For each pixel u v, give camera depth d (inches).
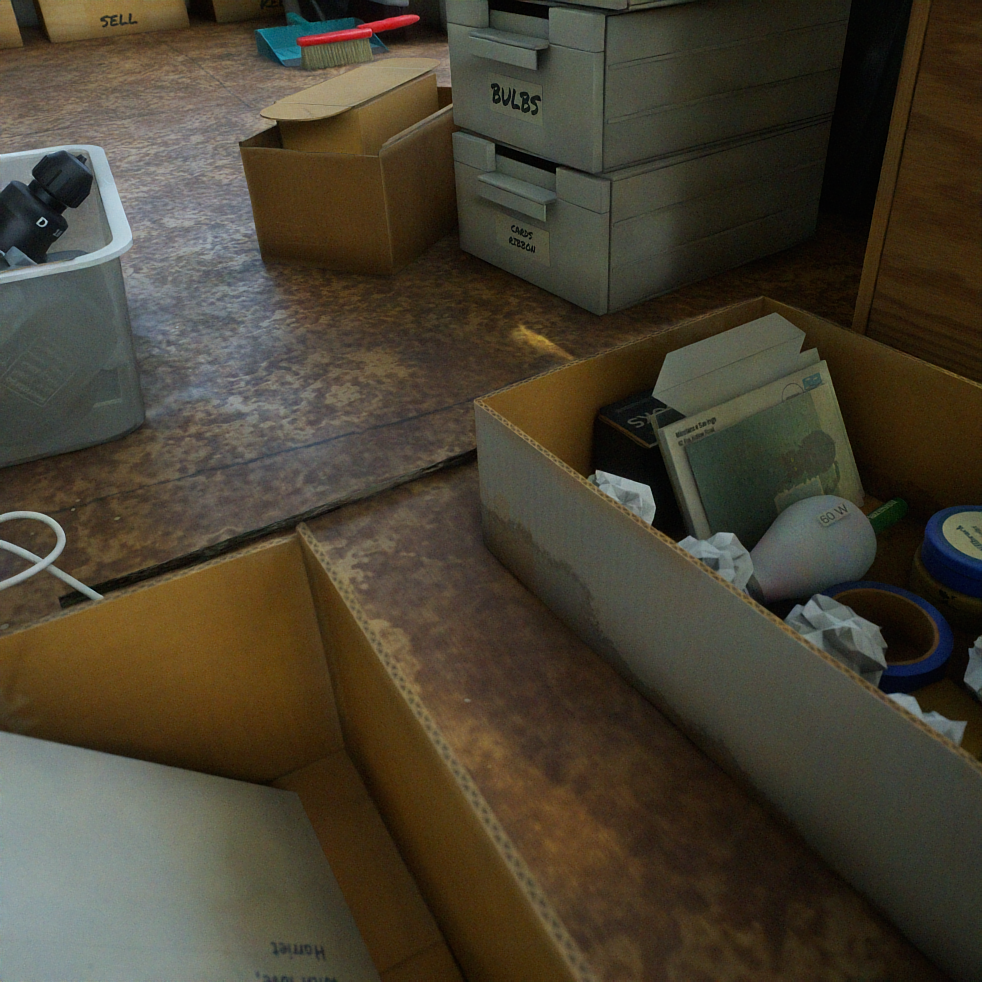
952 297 21.89
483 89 35.59
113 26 95.76
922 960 14.52
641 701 19.12
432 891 14.66
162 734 15.83
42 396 27.15
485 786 17.58
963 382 20.84
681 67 31.69
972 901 13.23
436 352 32.71
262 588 15.25
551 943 9.32
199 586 14.63
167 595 14.42
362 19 86.57
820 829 15.62
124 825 13.56
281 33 84.06
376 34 84.54
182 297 37.89
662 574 16.90
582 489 18.26
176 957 12.10
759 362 22.90
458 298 36.51
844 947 14.75
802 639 14.45
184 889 13.25
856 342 22.96
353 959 14.36
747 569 18.48
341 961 14.14
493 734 18.60
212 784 15.81
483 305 35.84
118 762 14.68
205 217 46.19
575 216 33.30
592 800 17.22
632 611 18.26
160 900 12.77
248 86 71.91
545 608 21.57
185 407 30.28
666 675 17.96
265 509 25.35
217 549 23.66
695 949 14.83
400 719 12.64
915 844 13.80
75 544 24.45
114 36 95.82
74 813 13.10
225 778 16.21
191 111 65.72
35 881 11.66
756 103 34.36
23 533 24.96
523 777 17.71
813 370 23.39
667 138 32.79
